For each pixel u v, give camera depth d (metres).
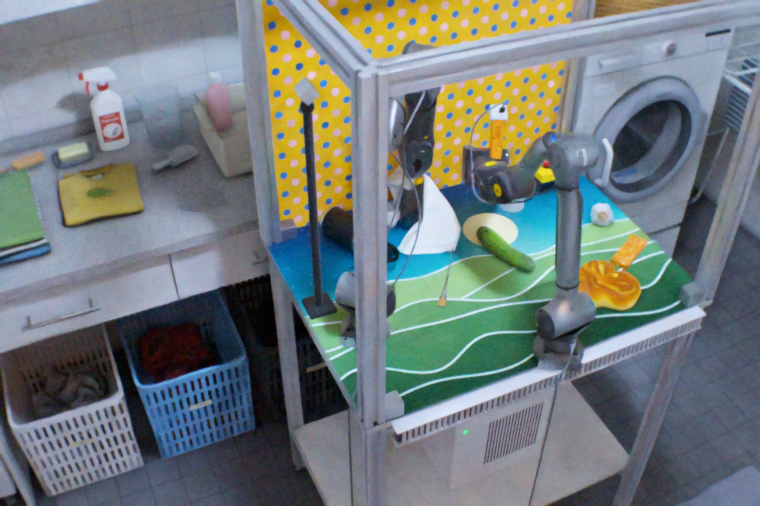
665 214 2.897
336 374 1.667
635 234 2.010
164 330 2.759
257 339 2.504
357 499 2.227
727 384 2.830
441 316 1.794
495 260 1.934
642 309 1.809
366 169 1.184
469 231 2.015
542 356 1.667
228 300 2.879
